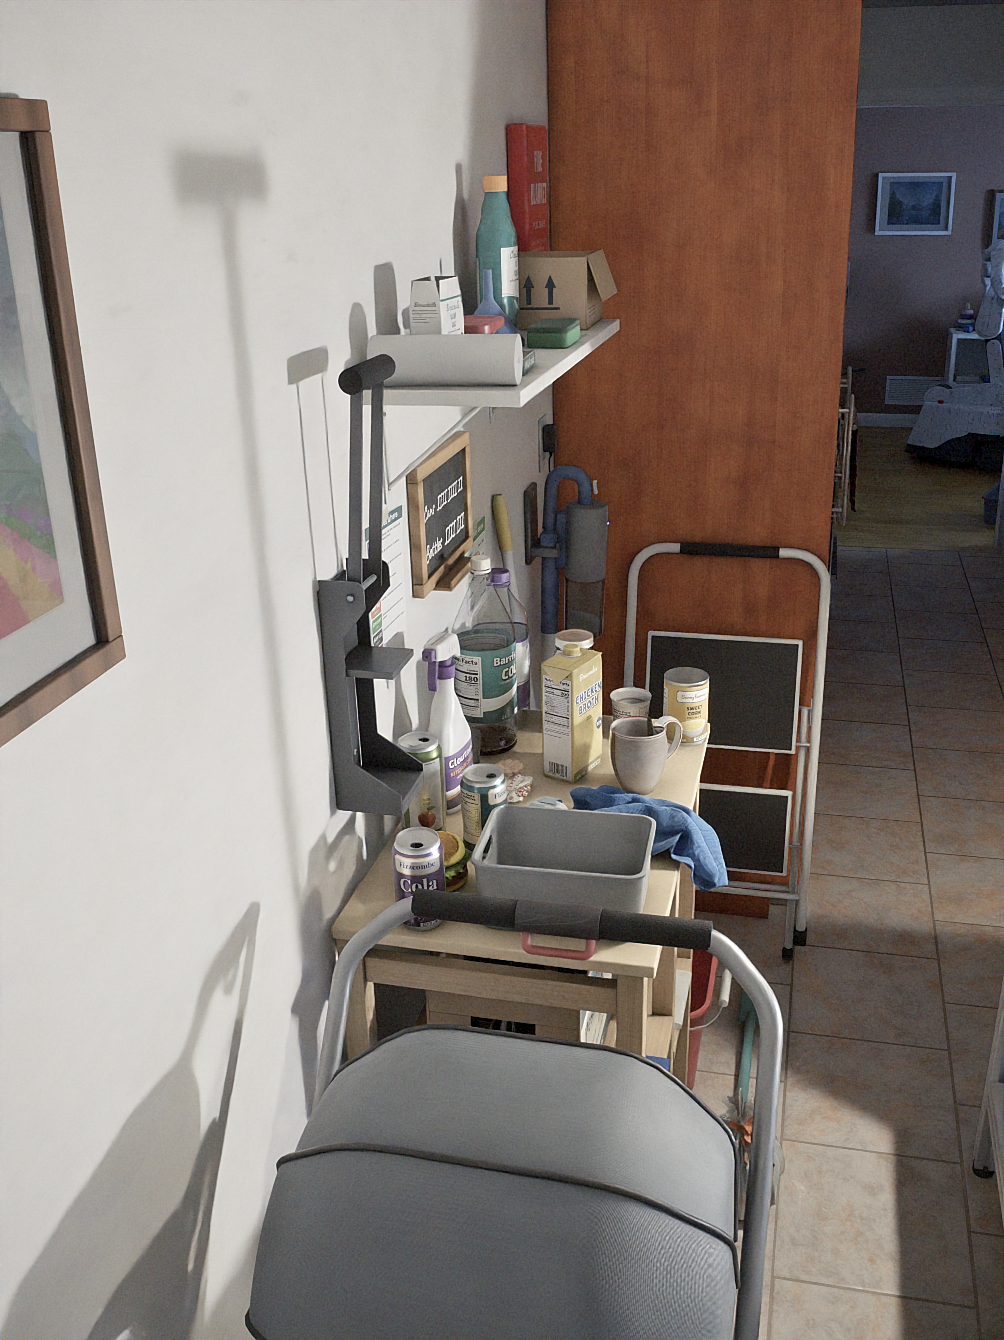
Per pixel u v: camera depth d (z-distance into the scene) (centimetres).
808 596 275.7
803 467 265.3
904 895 317.2
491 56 207.8
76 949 103.1
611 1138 108.2
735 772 296.3
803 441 263.2
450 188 190.6
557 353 181.6
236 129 120.7
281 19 128.5
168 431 112.4
